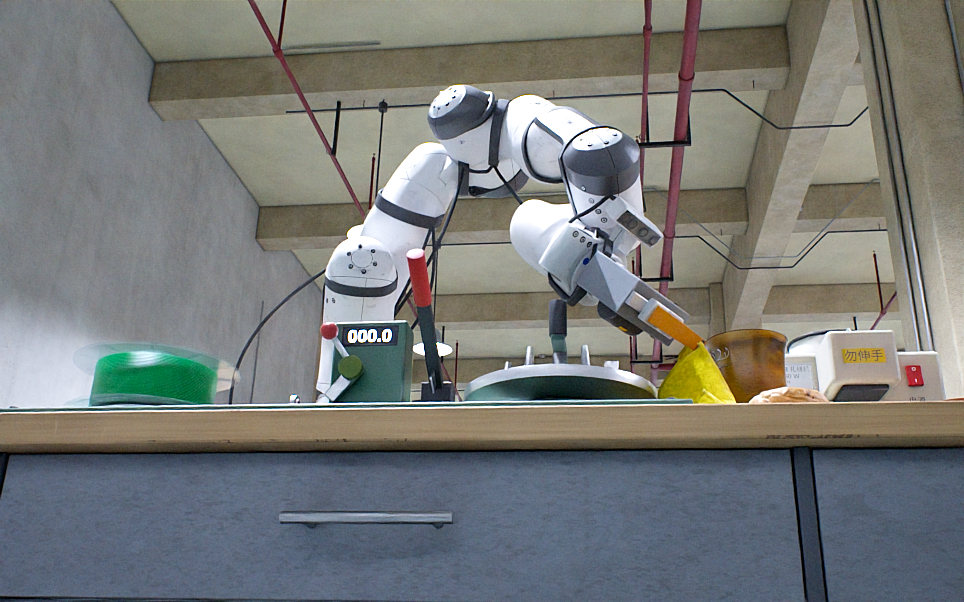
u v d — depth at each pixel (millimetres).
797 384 1381
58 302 8047
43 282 7841
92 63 8685
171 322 10115
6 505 1007
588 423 928
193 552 963
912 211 4938
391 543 941
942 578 866
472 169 1593
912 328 4989
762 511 909
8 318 7372
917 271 4815
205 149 11095
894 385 1292
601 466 944
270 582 941
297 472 981
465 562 925
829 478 913
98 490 1001
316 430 960
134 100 9445
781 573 885
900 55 5066
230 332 11684
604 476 940
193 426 979
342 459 981
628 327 1169
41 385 7776
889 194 5329
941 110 4851
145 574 960
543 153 1428
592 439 923
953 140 4779
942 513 888
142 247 9527
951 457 906
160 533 974
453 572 923
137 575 961
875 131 5570
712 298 14624
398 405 991
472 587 915
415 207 1583
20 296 7530
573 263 1192
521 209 1315
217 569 953
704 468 931
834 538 891
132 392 1111
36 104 7811
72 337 8243
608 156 1225
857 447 925
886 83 5253
